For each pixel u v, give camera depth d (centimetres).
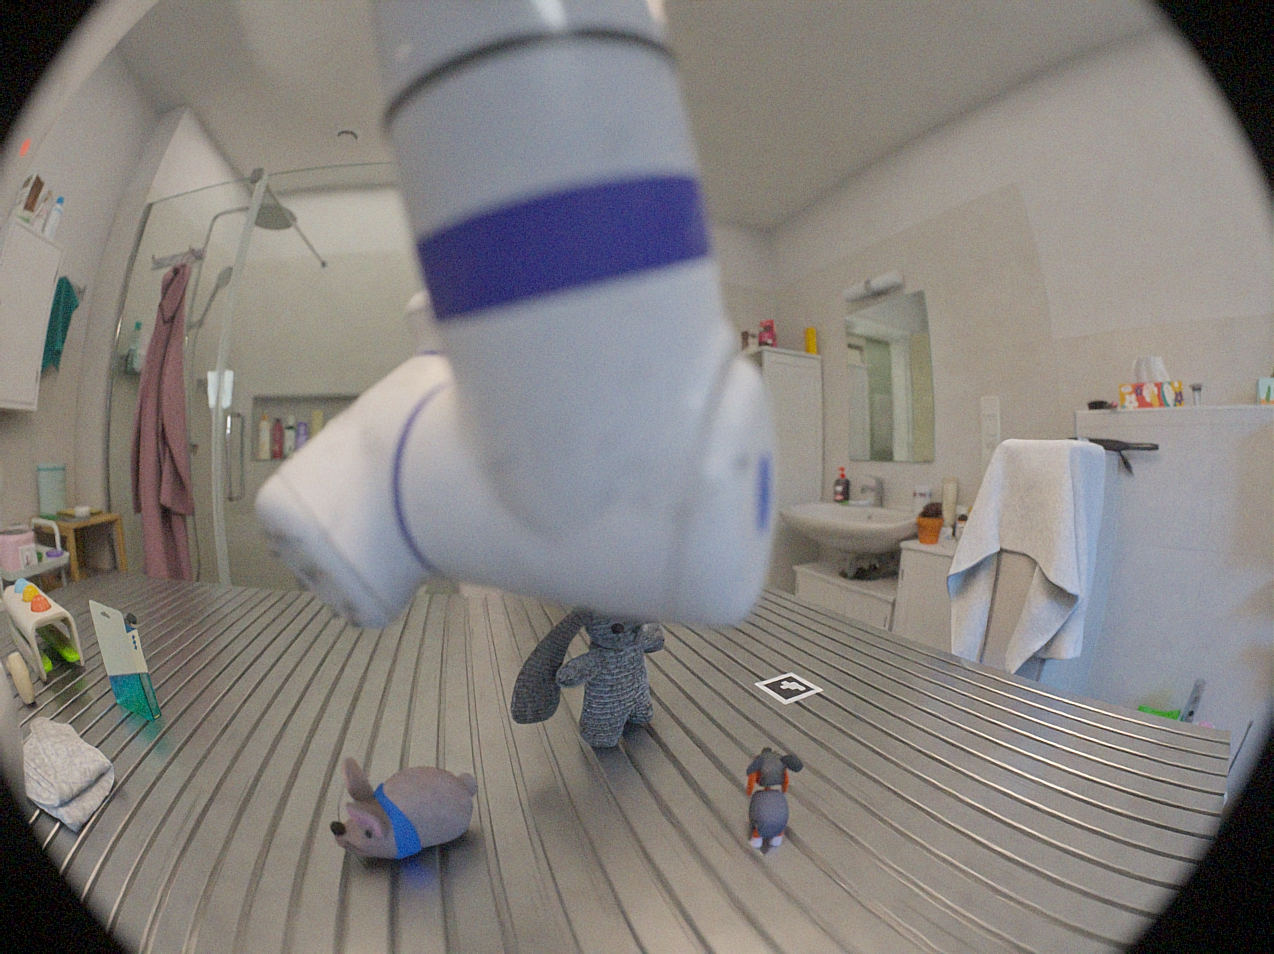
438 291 11.5
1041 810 20.1
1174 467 49.5
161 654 40.3
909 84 107.4
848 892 21.2
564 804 34.8
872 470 187.4
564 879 24.9
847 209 190.5
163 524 83.7
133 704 24.8
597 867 27.5
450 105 8.3
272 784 27.0
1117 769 17.9
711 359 12.8
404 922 17.1
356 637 68.4
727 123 157.5
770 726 48.2
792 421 214.2
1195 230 32.9
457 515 16.0
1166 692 39.0
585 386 11.6
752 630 81.6
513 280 10.4
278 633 62.7
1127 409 64.7
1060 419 98.7
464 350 12.0
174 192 92.2
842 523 147.4
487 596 100.5
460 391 13.3
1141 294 61.9
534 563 15.1
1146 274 58.1
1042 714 34.6
